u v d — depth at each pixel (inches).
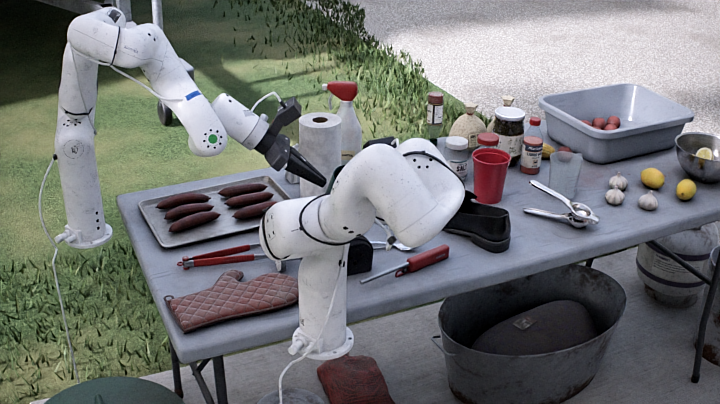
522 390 97.09
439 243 79.82
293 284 71.04
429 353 110.82
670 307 120.64
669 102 103.39
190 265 74.56
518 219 84.40
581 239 80.87
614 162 97.68
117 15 69.47
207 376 105.43
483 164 84.87
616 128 103.23
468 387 98.85
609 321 107.60
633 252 135.25
